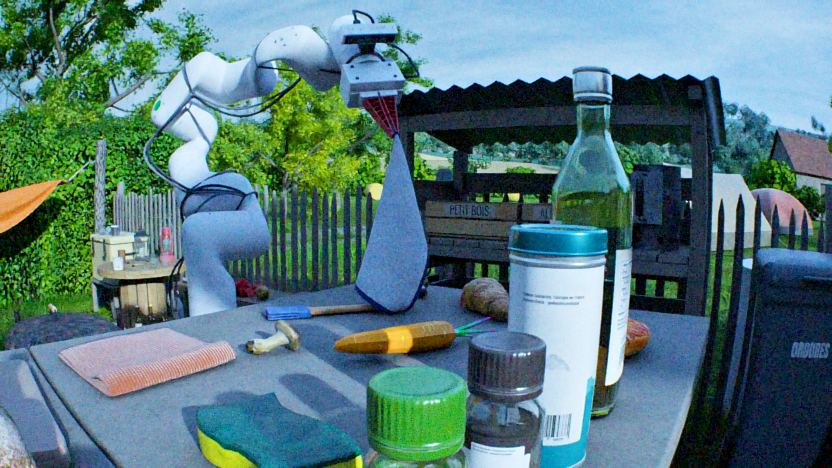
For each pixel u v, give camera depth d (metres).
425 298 0.847
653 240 1.550
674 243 1.546
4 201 3.190
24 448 0.137
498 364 0.234
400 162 0.745
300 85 14.961
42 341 1.560
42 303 4.044
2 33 9.412
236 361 0.513
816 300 1.040
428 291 0.906
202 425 0.304
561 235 0.284
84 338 0.539
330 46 0.900
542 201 2.197
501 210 1.791
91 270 4.674
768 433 1.167
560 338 0.291
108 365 0.435
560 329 0.291
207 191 0.958
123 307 3.347
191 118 1.019
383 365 0.519
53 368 0.419
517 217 1.771
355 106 0.815
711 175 1.655
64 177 4.327
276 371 0.491
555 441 0.298
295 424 0.317
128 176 5.068
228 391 0.431
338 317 0.714
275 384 0.456
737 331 2.075
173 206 3.914
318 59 0.868
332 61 0.891
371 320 0.701
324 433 0.308
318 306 0.779
